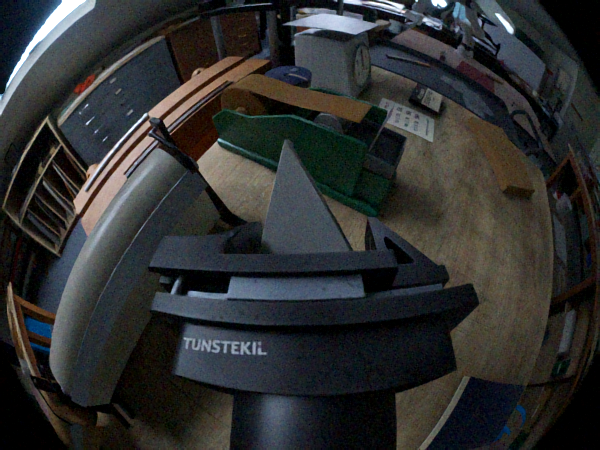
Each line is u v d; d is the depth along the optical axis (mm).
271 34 585
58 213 1126
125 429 150
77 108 878
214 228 329
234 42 1997
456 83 646
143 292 194
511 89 959
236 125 328
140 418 176
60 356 92
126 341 183
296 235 106
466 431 138
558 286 762
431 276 86
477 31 747
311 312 56
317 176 329
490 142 380
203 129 561
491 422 127
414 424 185
